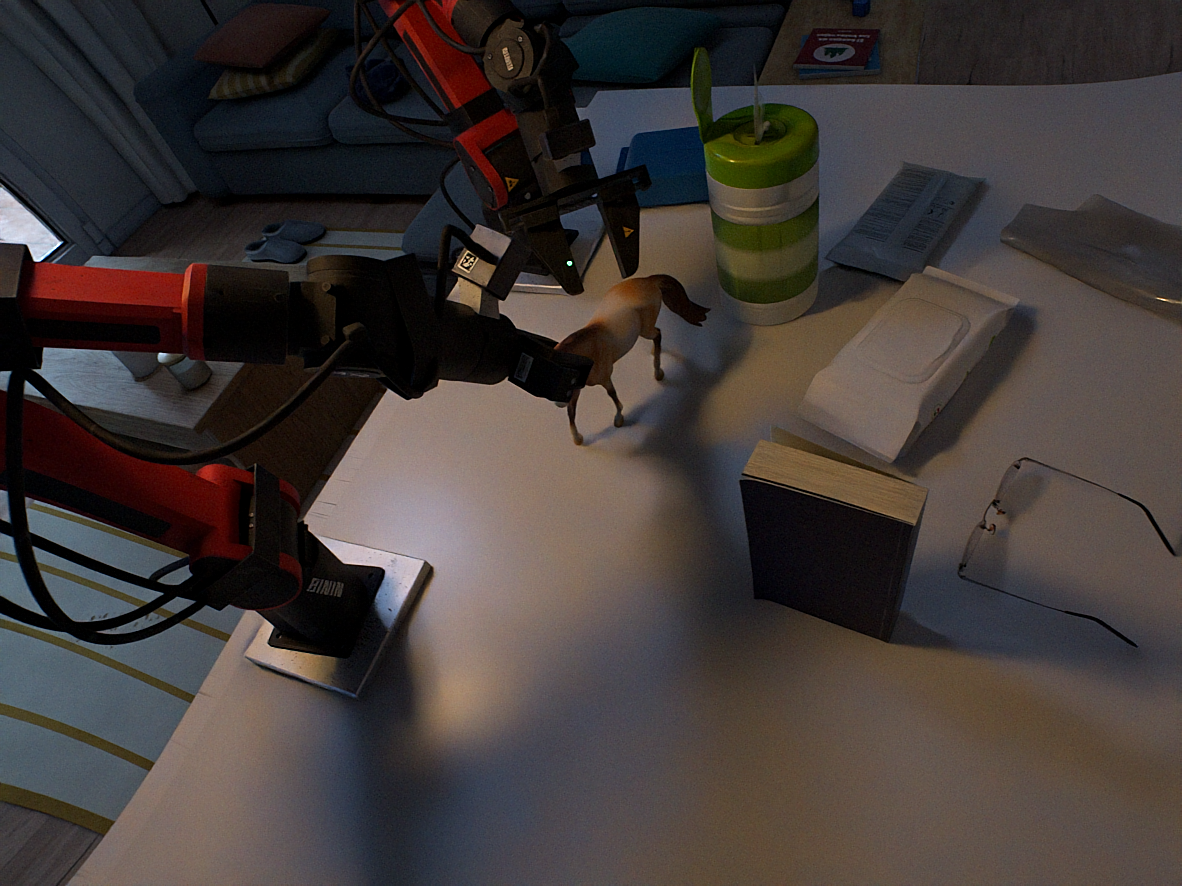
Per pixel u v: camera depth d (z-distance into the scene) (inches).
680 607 24.57
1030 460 24.45
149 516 19.56
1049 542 23.22
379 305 17.77
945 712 20.76
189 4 131.17
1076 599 21.88
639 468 28.55
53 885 57.13
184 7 130.40
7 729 66.61
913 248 32.06
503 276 20.44
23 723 66.61
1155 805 18.36
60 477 17.70
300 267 74.65
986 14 112.47
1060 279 30.11
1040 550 23.12
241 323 16.36
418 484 30.44
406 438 32.27
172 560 75.47
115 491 18.70
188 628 69.49
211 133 108.55
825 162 38.60
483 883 20.44
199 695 26.36
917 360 26.55
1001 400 27.01
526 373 21.61
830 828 19.54
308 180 111.87
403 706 24.41
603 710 22.95
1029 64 100.95
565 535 27.32
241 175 116.00
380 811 22.33
